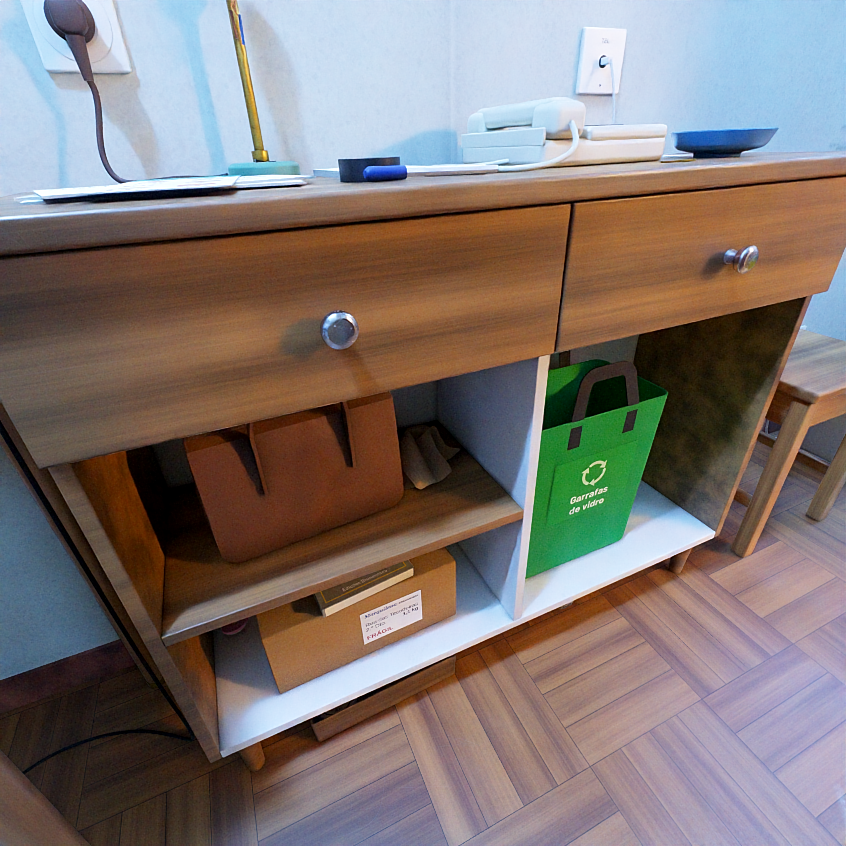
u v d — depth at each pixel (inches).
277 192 14.20
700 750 28.59
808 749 28.42
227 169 23.51
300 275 14.63
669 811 26.06
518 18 25.75
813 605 37.03
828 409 35.54
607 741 29.21
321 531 24.55
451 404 31.59
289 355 15.66
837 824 25.30
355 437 23.27
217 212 12.57
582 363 34.57
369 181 16.99
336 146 25.00
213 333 14.37
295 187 15.95
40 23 18.54
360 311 15.97
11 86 19.24
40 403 13.34
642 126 21.87
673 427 38.33
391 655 28.99
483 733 29.87
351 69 23.71
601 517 33.61
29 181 20.76
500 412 25.65
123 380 13.95
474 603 32.05
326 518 24.22
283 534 23.43
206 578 22.41
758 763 27.89
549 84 28.07
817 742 28.73
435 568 28.29
